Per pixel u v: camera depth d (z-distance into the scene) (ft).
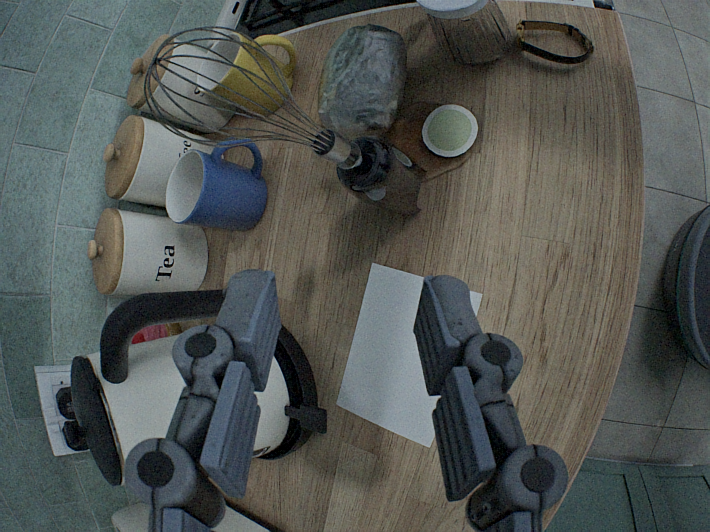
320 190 1.174
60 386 1.088
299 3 1.312
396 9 1.061
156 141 1.148
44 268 1.096
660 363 2.493
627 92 0.661
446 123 0.936
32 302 1.044
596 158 0.727
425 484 0.907
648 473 1.875
